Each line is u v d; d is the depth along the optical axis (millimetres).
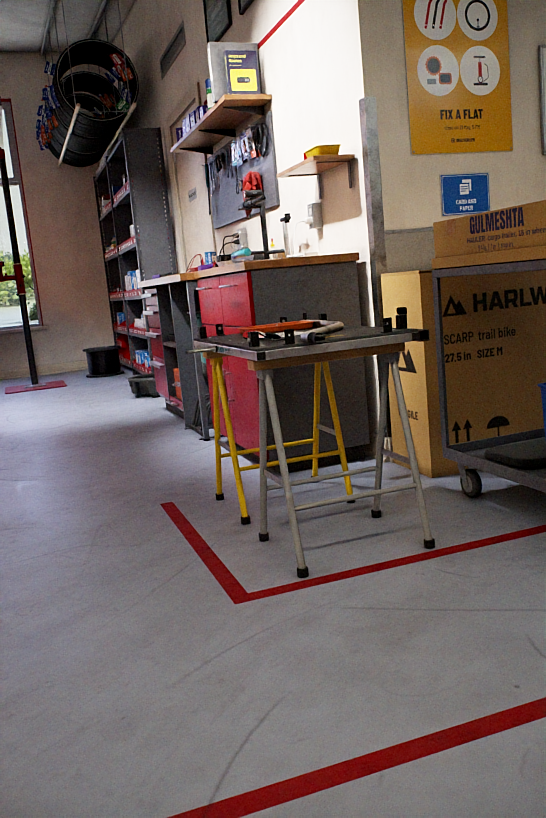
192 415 4459
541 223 2014
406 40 2987
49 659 1709
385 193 3044
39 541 2572
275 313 3054
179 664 1629
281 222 4031
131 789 1231
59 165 8306
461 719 1336
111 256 8119
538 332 2972
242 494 2556
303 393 3139
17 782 1277
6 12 6825
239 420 3414
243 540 2387
